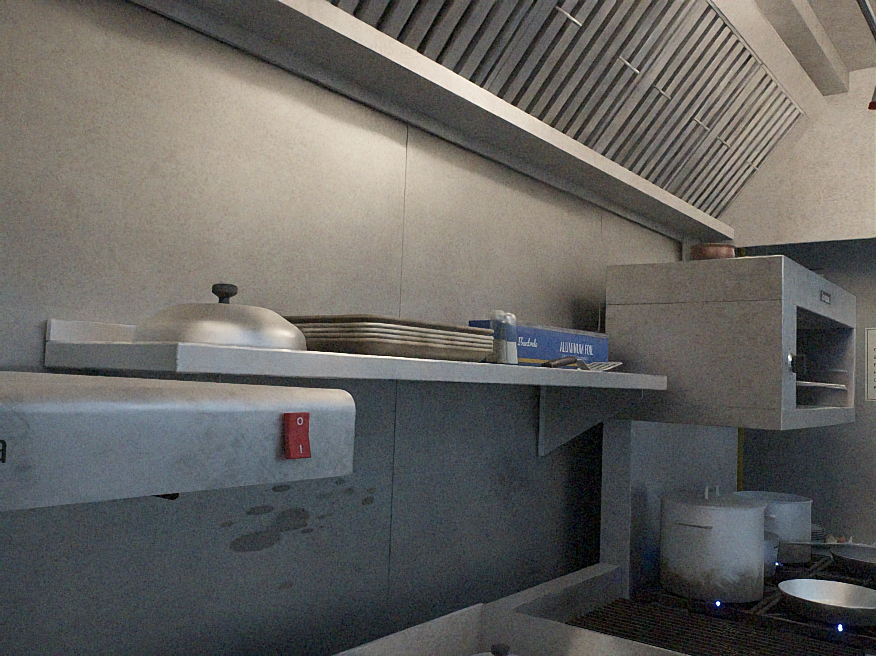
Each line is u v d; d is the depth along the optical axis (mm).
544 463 2072
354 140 1511
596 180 2145
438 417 1711
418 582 1651
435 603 1696
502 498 1910
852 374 2556
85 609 1079
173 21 1198
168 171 1188
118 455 418
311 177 1421
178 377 977
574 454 2204
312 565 1413
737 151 2561
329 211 1456
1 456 370
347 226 1493
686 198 2562
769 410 1868
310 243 1417
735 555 1956
